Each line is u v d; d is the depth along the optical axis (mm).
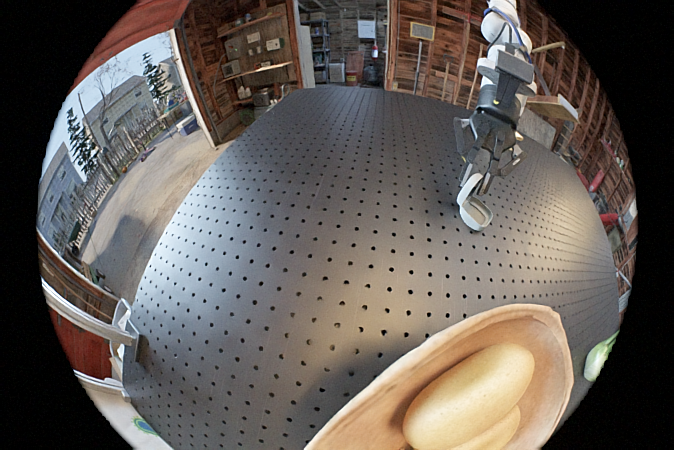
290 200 284
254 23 1157
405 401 82
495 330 85
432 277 204
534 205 261
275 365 156
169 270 218
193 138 2658
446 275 208
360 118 446
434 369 87
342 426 54
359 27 2489
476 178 212
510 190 286
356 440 63
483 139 193
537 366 58
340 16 2367
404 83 1787
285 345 169
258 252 235
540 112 1056
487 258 209
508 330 83
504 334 84
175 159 2274
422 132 403
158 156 2587
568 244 192
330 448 53
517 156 168
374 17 2260
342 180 304
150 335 152
